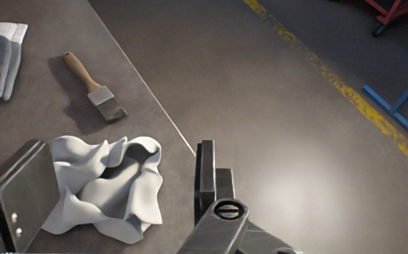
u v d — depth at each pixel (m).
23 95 0.683
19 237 0.120
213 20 2.130
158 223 0.510
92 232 0.543
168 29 2.071
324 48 2.034
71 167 0.533
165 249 0.534
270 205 1.495
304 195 1.526
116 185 0.532
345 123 1.746
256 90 1.841
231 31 2.083
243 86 1.853
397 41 2.090
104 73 0.722
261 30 2.098
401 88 1.887
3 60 0.685
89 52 0.753
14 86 0.694
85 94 0.690
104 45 0.766
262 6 2.220
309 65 1.955
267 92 1.837
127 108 0.676
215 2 2.225
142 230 0.532
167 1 2.212
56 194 0.149
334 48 2.037
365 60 1.993
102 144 0.538
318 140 1.685
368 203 1.517
